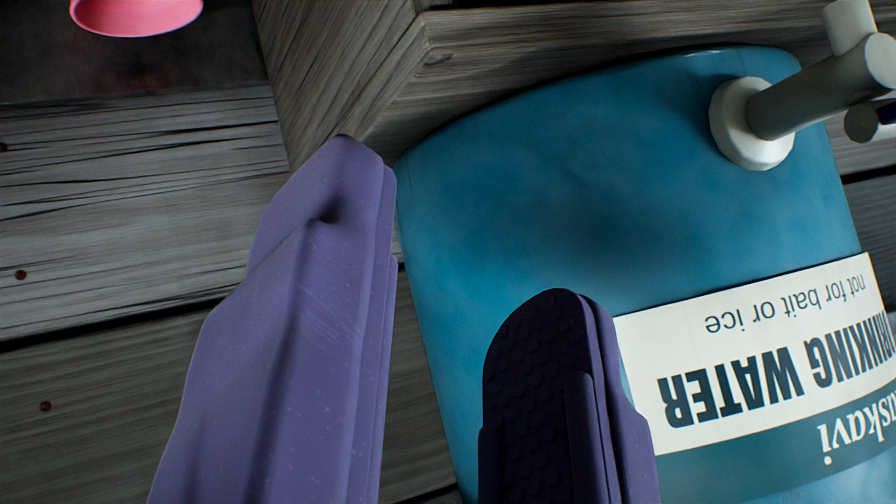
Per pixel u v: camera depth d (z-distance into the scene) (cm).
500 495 13.9
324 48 48.2
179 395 57.8
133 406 56.5
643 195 40.1
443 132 44.9
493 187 42.6
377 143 46.9
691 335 39.2
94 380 55.8
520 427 14.5
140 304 57.9
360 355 10.0
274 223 13.0
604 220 40.3
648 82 40.9
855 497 39.7
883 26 48.8
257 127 63.7
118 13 54.3
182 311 68.0
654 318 39.4
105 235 57.8
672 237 39.9
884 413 41.8
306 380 9.1
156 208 59.5
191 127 61.6
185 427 10.4
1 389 53.5
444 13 35.4
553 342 15.1
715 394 38.9
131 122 60.0
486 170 42.9
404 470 63.2
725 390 38.9
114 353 56.6
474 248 43.6
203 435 9.7
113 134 59.3
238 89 63.6
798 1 44.4
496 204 42.5
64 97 57.1
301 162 57.9
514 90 43.0
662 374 39.2
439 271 46.2
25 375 54.2
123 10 54.5
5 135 56.5
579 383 13.6
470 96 42.1
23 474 53.1
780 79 44.0
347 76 45.4
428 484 63.8
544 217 41.2
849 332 41.6
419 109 42.2
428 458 64.2
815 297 40.9
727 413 38.8
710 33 41.6
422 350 65.6
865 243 87.9
